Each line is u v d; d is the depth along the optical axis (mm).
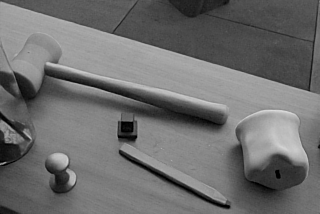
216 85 505
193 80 509
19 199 371
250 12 2549
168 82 504
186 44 2256
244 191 391
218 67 531
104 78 458
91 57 532
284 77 2090
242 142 392
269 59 2197
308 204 385
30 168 397
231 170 409
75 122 445
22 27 573
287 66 2160
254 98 491
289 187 385
